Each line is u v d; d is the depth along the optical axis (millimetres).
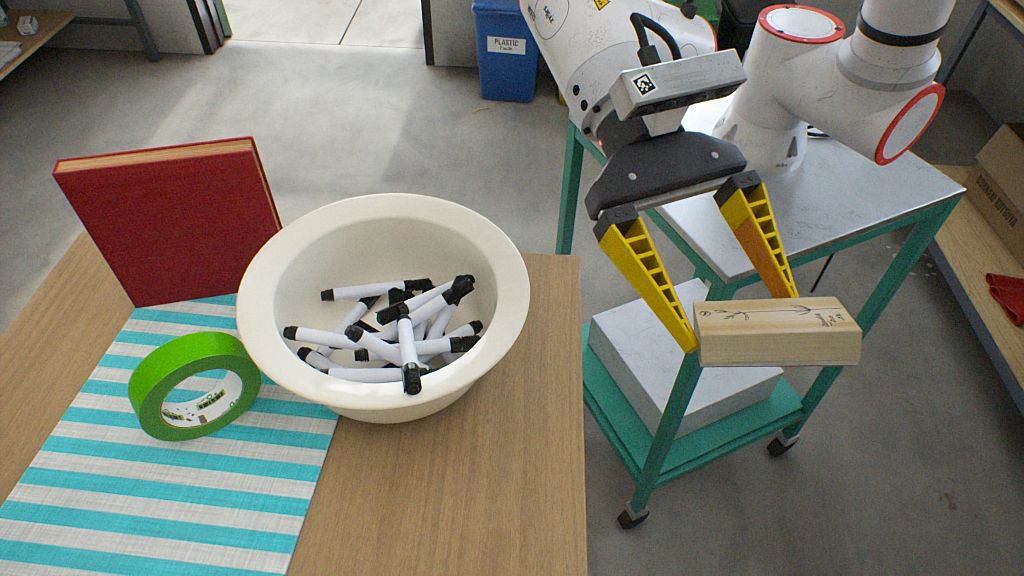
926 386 1756
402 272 808
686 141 476
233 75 2813
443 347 668
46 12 2753
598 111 482
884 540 1462
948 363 1812
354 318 751
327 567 585
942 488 1552
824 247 909
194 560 583
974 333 1889
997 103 2672
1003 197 1869
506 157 2439
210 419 660
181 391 706
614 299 1952
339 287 783
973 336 1881
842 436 1644
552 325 787
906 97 782
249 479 638
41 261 2012
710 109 1128
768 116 947
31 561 580
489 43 2514
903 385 1757
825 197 965
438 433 682
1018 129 1884
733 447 1392
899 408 1706
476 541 604
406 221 759
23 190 2247
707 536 1460
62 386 712
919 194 975
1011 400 1731
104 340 757
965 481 1566
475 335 683
